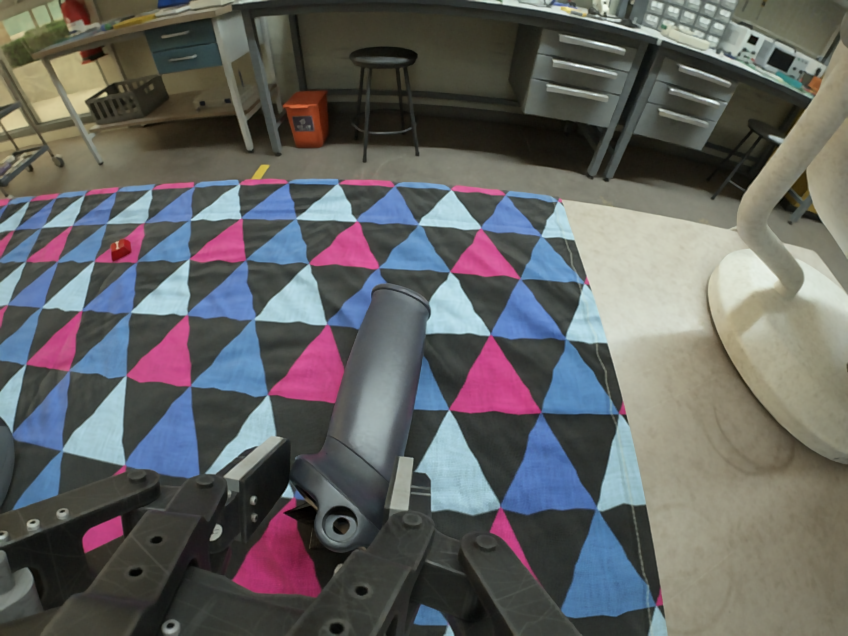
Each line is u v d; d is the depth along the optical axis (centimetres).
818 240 170.4
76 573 5.4
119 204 28.6
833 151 12.9
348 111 205.8
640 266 26.6
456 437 17.7
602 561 14.2
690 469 16.9
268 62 175.3
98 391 17.6
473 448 17.4
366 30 165.6
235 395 18.3
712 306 23.6
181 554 5.1
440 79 188.5
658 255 27.7
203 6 116.4
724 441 17.9
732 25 124.6
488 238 27.0
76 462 15.0
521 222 28.5
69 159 179.7
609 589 13.5
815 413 16.4
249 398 18.3
